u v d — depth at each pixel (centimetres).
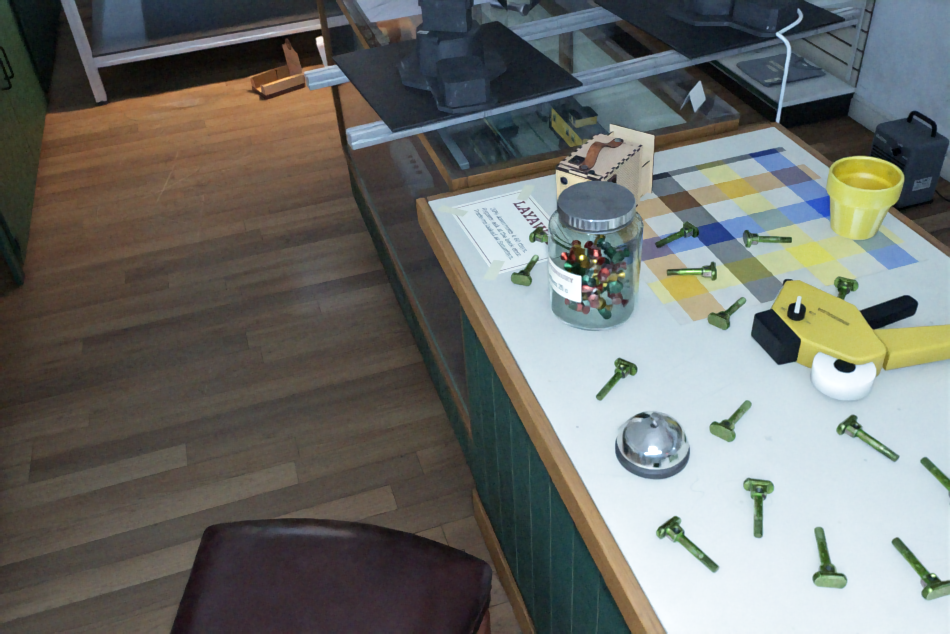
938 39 308.0
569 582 133.7
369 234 312.1
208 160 362.3
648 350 116.5
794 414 106.0
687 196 145.5
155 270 302.1
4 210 293.7
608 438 104.7
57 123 398.2
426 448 230.8
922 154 290.5
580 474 100.6
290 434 237.5
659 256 132.7
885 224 136.1
